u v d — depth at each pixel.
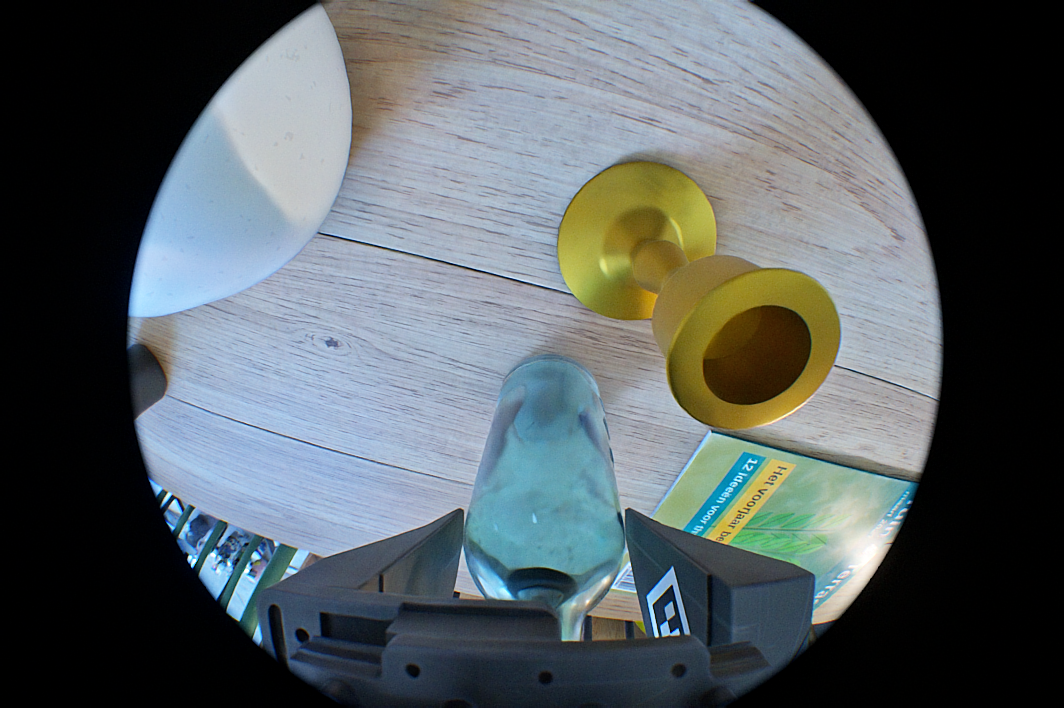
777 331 0.081
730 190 0.171
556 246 0.190
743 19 0.135
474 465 0.264
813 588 0.062
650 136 0.163
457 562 0.126
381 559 0.081
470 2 0.141
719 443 0.236
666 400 0.229
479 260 0.196
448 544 0.117
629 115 0.160
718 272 0.075
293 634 0.057
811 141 0.157
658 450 0.248
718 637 0.066
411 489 0.281
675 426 0.238
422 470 0.271
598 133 0.165
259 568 1.464
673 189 0.167
